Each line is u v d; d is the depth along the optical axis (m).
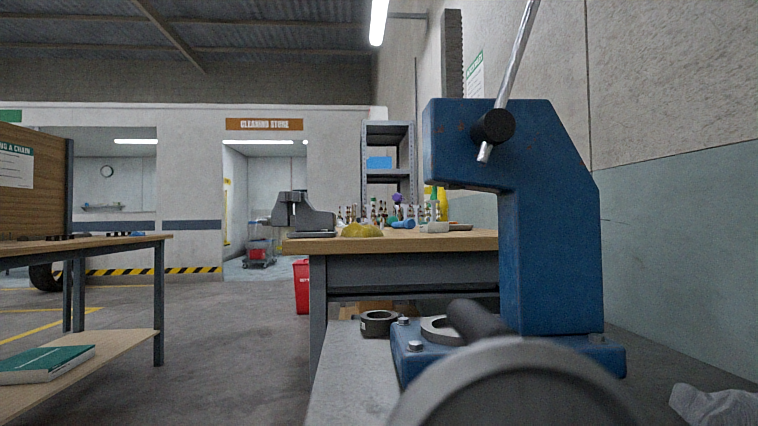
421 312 2.798
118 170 9.173
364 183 2.919
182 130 5.272
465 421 0.122
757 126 0.460
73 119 5.157
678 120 0.571
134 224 5.166
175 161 5.248
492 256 0.921
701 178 0.535
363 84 9.763
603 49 0.740
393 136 3.513
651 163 0.624
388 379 0.444
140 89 9.295
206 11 7.290
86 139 7.242
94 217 5.131
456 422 0.122
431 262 0.908
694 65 0.543
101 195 9.118
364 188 2.917
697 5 0.538
